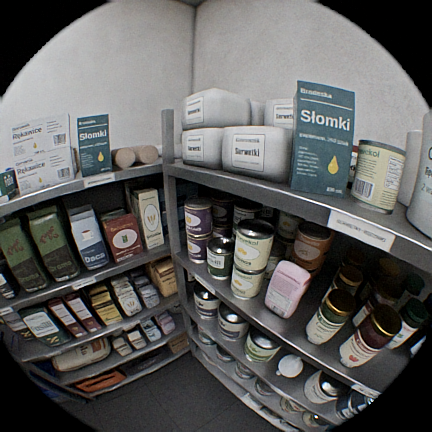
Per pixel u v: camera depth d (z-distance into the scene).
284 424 0.519
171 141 0.544
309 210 0.250
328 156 0.245
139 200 0.640
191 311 0.857
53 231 0.437
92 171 0.476
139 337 0.866
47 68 0.361
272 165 0.323
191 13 0.637
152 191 0.666
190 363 1.242
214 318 0.817
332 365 0.258
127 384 0.939
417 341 0.165
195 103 0.419
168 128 0.517
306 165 0.266
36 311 0.421
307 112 0.226
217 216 0.684
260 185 0.312
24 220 0.406
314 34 0.333
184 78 0.902
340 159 0.238
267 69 0.569
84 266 0.594
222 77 0.766
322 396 0.304
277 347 0.498
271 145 0.307
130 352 0.851
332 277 0.558
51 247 0.435
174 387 0.996
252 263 0.442
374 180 0.200
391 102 0.271
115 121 0.767
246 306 0.480
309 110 0.223
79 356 0.649
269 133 0.303
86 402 0.627
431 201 0.115
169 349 1.252
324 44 0.334
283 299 0.406
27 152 0.296
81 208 0.580
